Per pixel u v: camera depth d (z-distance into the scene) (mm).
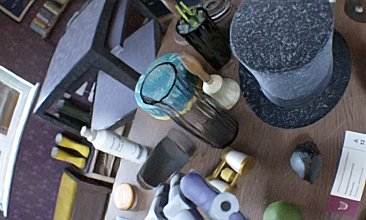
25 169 1432
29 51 1449
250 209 346
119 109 1105
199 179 132
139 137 582
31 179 1472
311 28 257
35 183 1501
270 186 344
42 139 1597
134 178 533
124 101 1107
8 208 1218
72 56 800
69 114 1695
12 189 1292
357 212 229
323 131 325
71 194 1453
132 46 1310
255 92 433
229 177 370
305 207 291
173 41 674
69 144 1659
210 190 130
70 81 773
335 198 265
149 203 474
